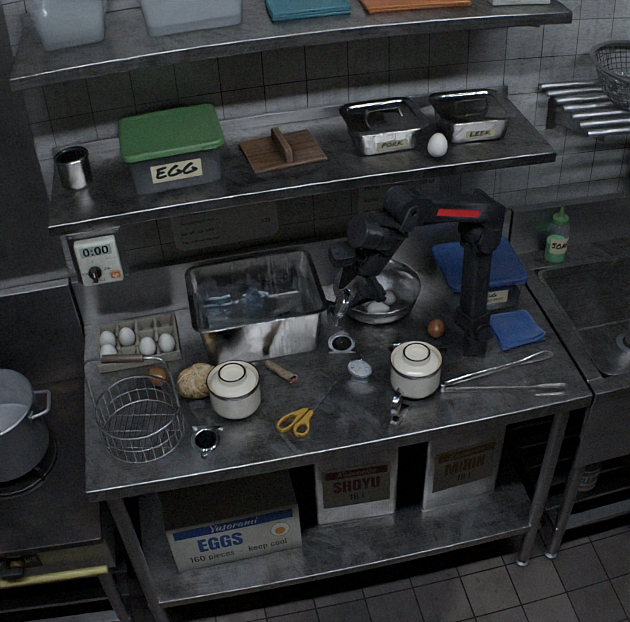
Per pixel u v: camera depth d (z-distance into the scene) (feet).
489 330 6.363
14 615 7.721
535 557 8.051
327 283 7.361
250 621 7.671
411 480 7.851
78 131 6.005
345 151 5.928
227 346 6.442
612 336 7.929
